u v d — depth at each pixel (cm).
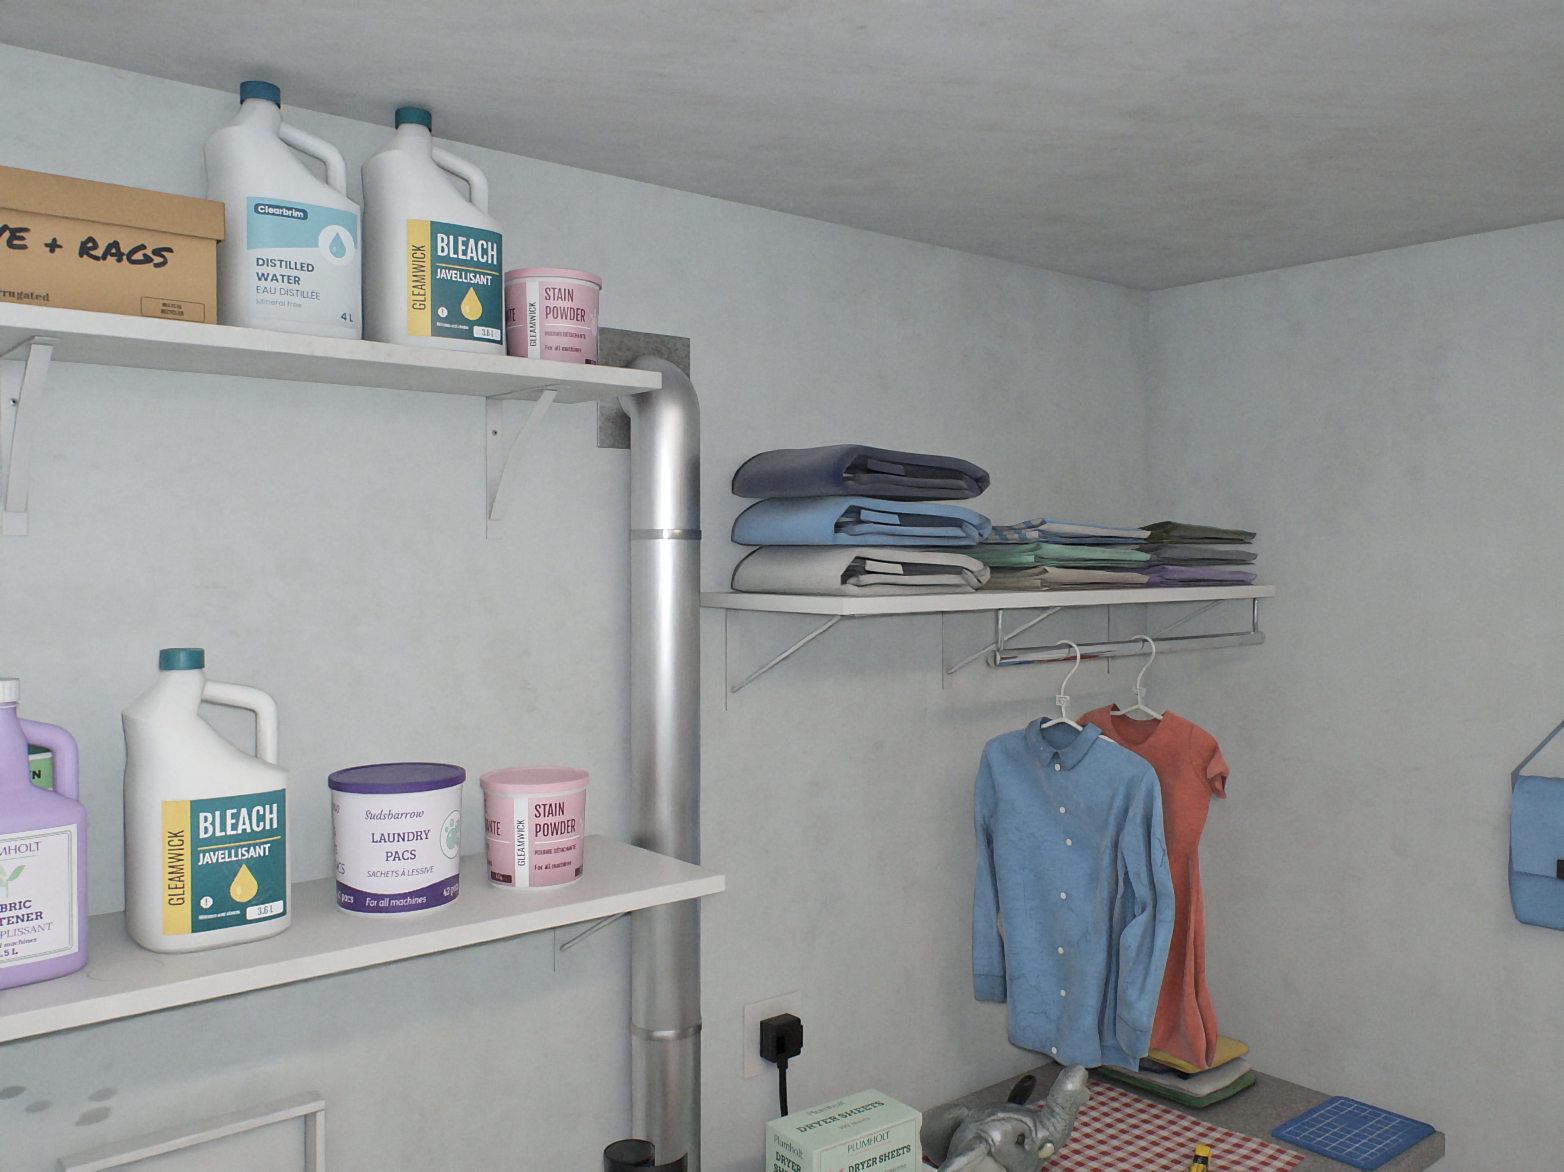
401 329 151.2
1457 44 137.6
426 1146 170.6
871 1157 183.4
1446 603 224.4
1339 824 239.5
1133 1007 193.7
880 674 221.8
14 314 119.7
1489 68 144.4
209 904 131.1
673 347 192.8
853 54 140.5
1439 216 208.3
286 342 135.5
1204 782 209.8
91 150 143.3
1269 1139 217.4
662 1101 183.4
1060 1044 205.1
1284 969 248.2
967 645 235.6
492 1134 176.7
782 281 206.4
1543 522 212.5
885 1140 184.9
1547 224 211.4
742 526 193.3
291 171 141.4
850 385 216.2
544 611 180.3
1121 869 196.0
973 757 237.2
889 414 222.0
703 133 167.2
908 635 225.9
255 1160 155.4
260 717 140.5
